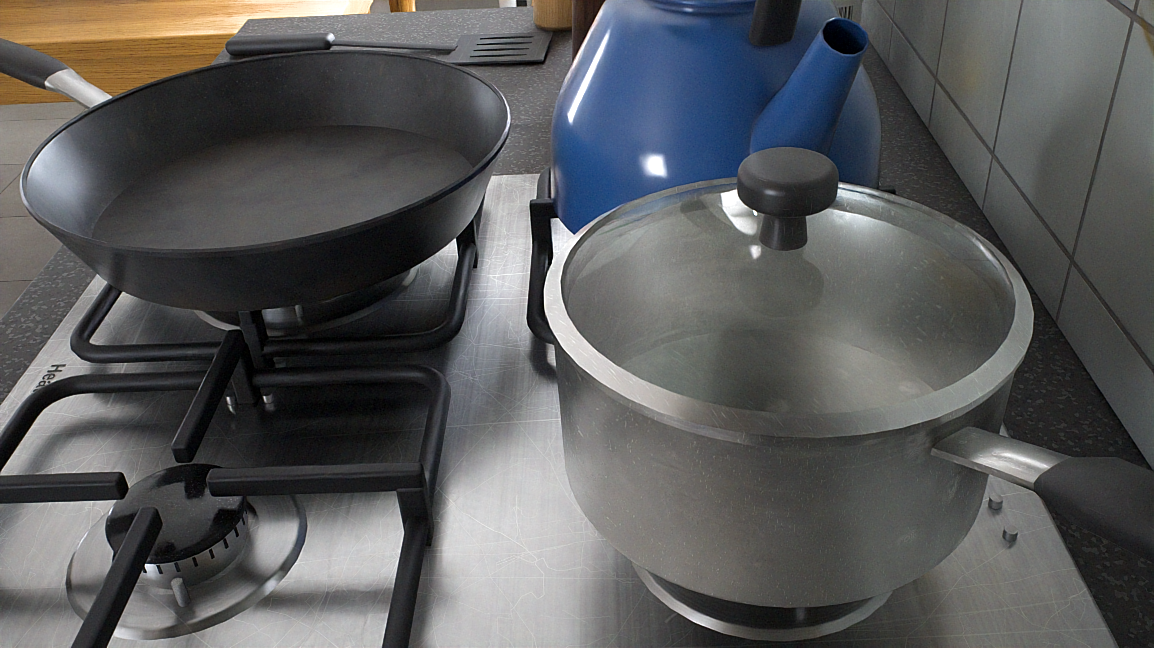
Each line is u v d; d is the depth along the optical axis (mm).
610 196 543
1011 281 370
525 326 590
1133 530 267
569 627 414
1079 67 538
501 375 553
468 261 617
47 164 597
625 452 351
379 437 516
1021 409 520
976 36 684
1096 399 524
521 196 722
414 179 642
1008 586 421
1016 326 349
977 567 430
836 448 318
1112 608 417
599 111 539
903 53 850
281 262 502
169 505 445
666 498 348
